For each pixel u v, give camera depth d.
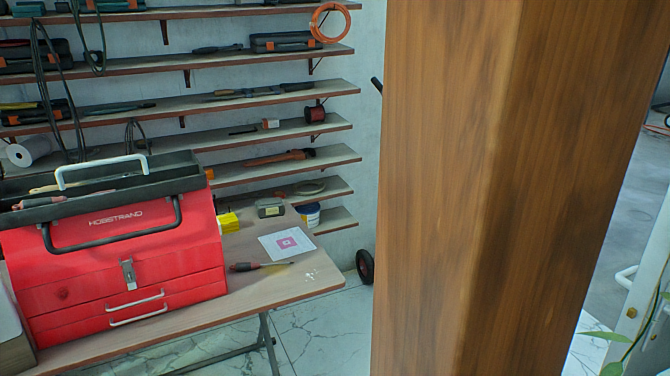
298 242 1.647
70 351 1.210
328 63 2.064
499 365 0.249
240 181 1.906
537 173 0.194
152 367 2.052
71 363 1.176
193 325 1.288
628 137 0.209
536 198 0.201
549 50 0.167
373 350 0.330
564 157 0.197
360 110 2.236
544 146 0.188
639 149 4.256
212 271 1.336
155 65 1.596
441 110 0.201
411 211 0.242
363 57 2.122
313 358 2.089
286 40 1.780
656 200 3.396
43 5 1.481
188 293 1.333
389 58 0.233
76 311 1.206
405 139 0.234
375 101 2.249
